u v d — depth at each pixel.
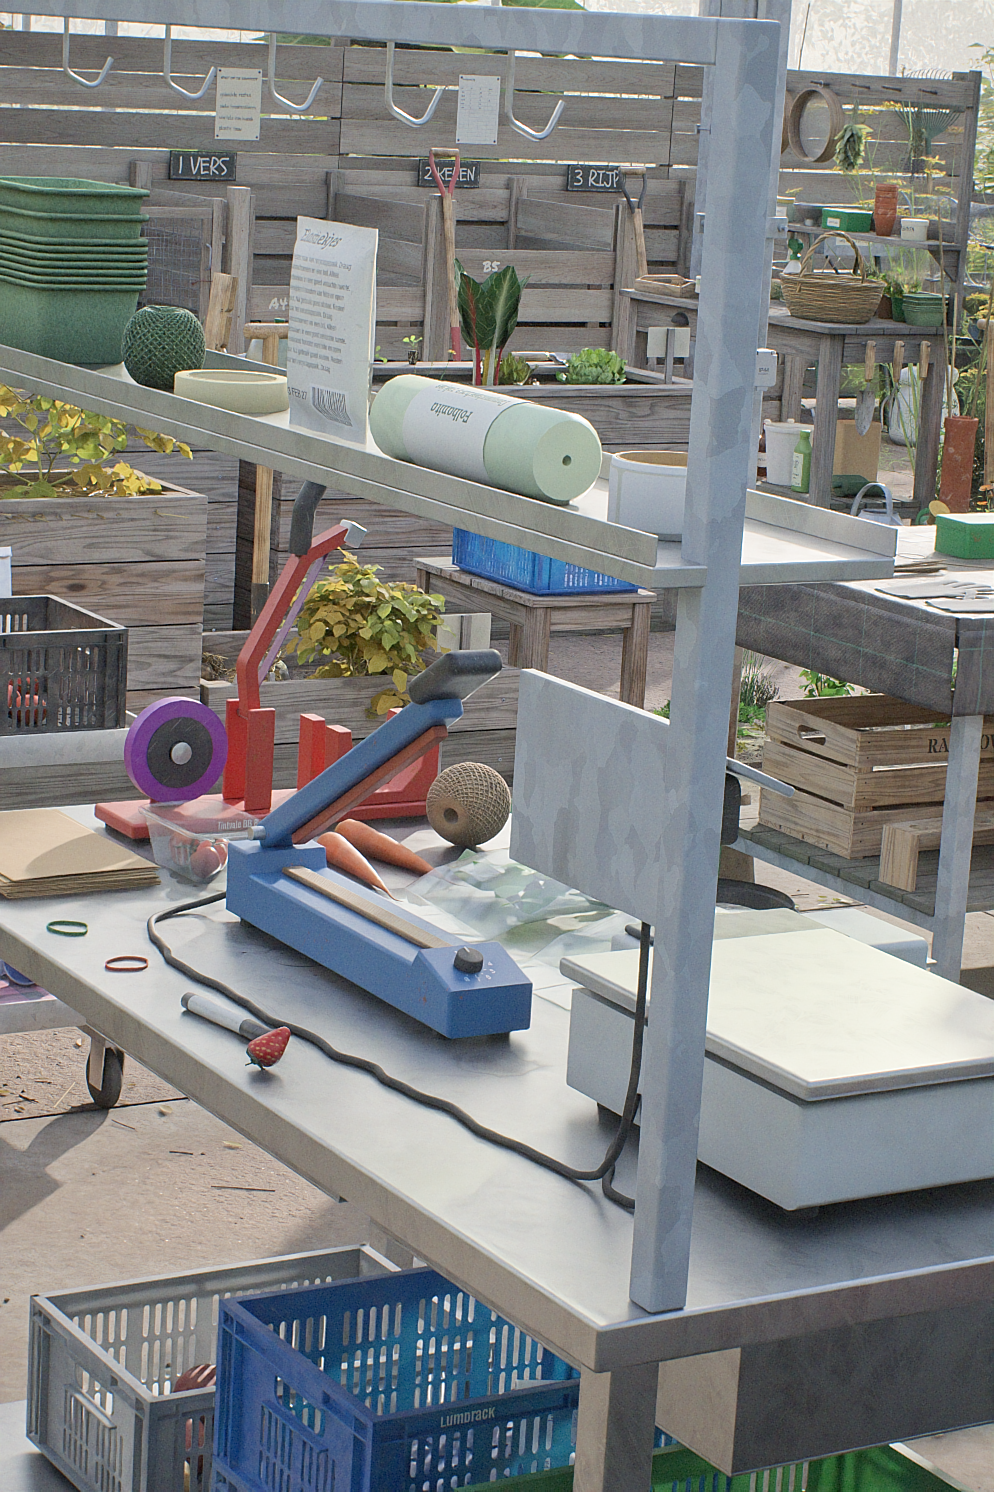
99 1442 3.372
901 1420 2.532
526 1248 2.357
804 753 6.261
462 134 14.678
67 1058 5.522
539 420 2.353
